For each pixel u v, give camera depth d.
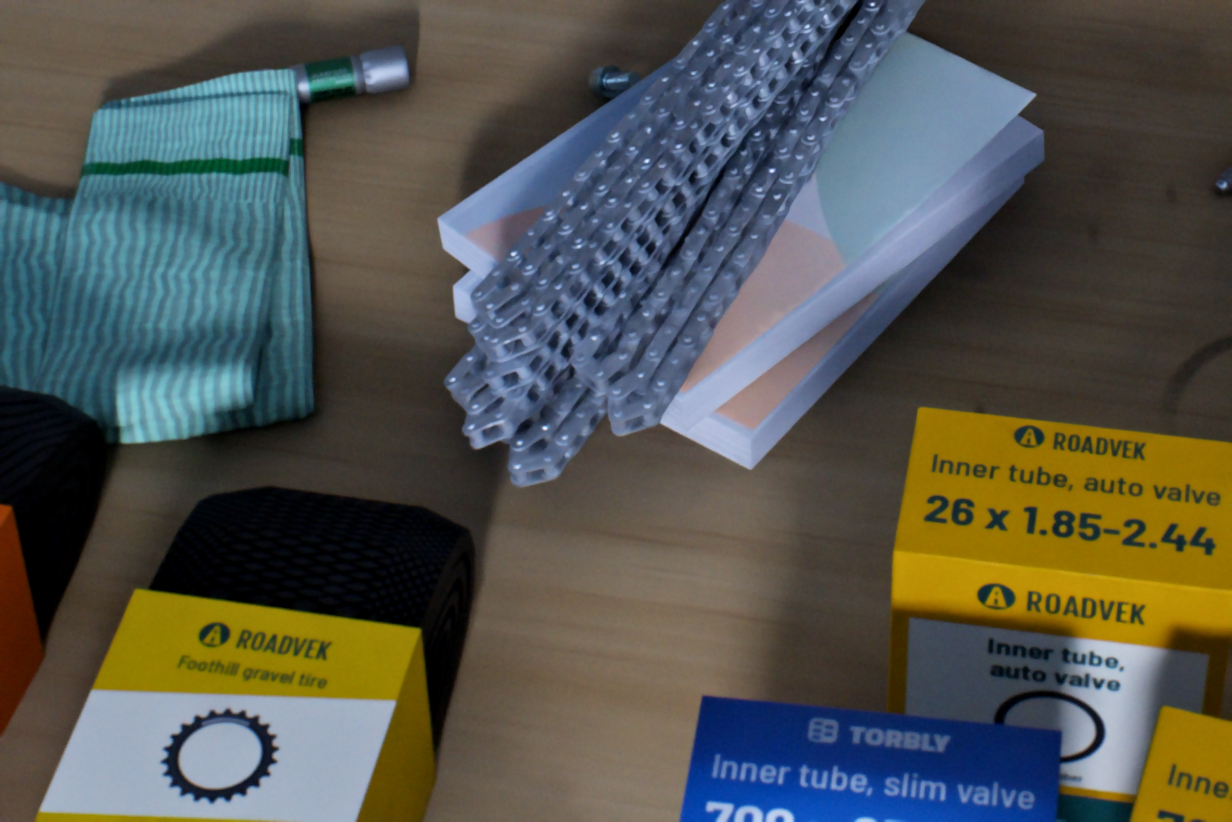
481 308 0.848
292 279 0.909
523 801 0.779
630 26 1.008
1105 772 0.739
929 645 0.720
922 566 0.704
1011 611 0.709
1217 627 0.702
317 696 0.734
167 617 0.751
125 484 0.858
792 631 0.821
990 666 0.722
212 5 1.015
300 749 0.722
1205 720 0.668
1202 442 0.729
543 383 0.836
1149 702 0.721
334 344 0.899
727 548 0.842
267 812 0.709
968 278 0.921
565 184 0.910
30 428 0.807
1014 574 0.701
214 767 0.718
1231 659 0.815
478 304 0.850
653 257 0.867
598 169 0.886
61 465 0.807
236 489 0.857
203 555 0.771
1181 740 0.664
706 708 0.669
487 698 0.803
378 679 0.738
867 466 0.865
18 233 0.922
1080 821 0.751
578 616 0.824
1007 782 0.655
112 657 0.742
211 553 0.772
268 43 1.000
